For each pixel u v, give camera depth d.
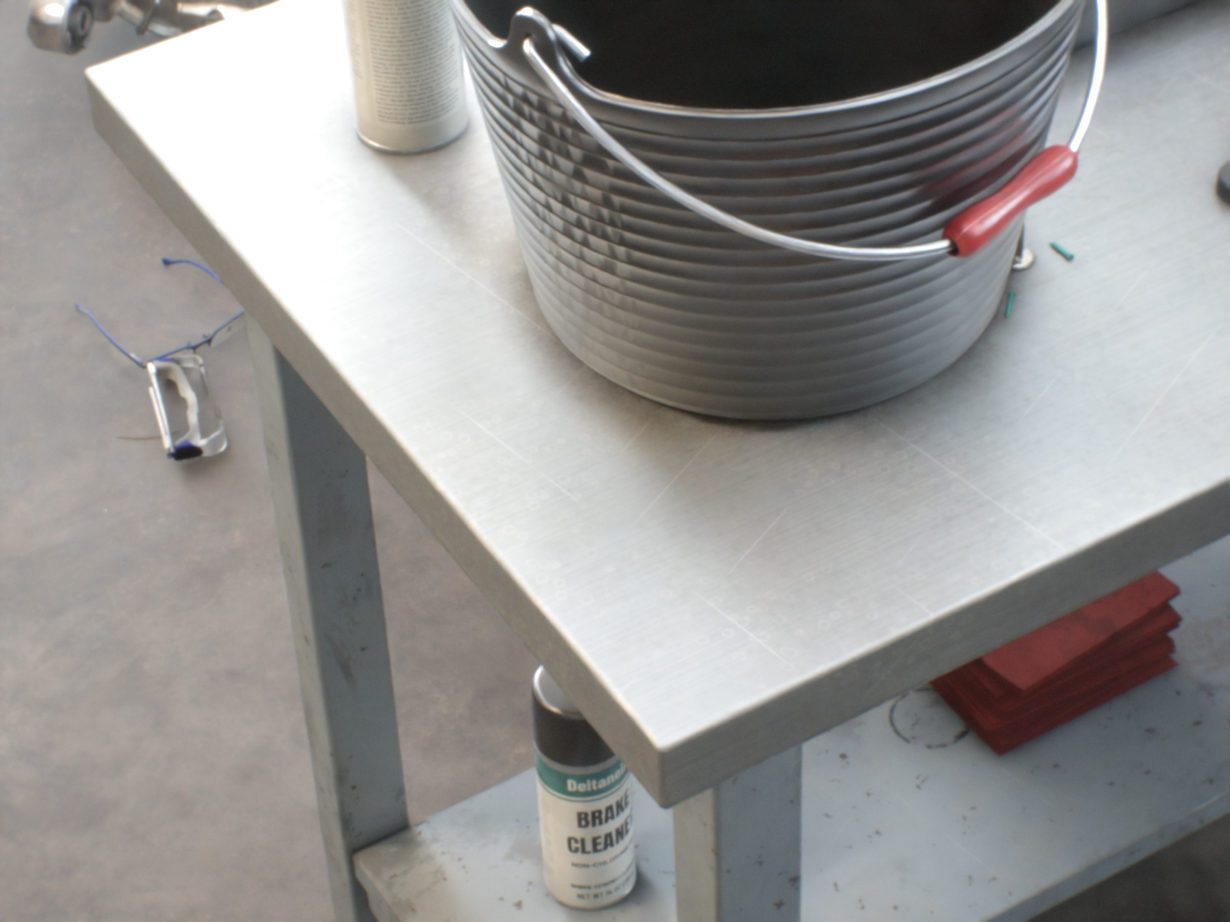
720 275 1.487
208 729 2.669
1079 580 1.516
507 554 1.514
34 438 2.966
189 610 2.780
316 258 1.698
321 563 2.056
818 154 1.420
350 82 1.763
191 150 1.778
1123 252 1.674
